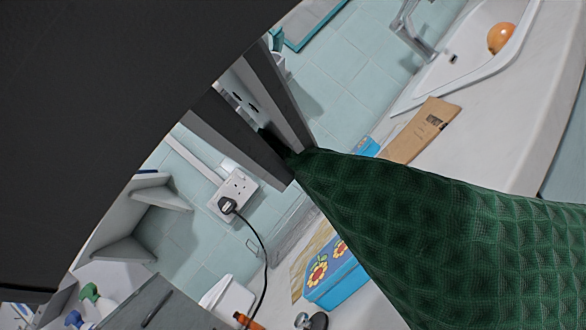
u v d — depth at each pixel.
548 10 0.246
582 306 0.053
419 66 0.782
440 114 0.372
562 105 0.177
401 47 0.783
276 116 0.059
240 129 0.052
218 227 0.717
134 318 0.239
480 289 0.063
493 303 0.060
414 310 0.069
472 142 0.252
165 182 0.689
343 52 0.761
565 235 0.064
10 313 0.621
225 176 0.722
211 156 0.718
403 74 0.781
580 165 0.205
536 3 0.273
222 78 0.059
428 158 0.324
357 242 0.078
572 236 0.063
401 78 0.780
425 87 0.600
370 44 0.771
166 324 0.268
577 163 0.205
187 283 0.705
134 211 0.607
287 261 0.551
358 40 0.767
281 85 0.053
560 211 0.070
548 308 0.056
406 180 0.075
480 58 0.602
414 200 0.073
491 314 0.060
